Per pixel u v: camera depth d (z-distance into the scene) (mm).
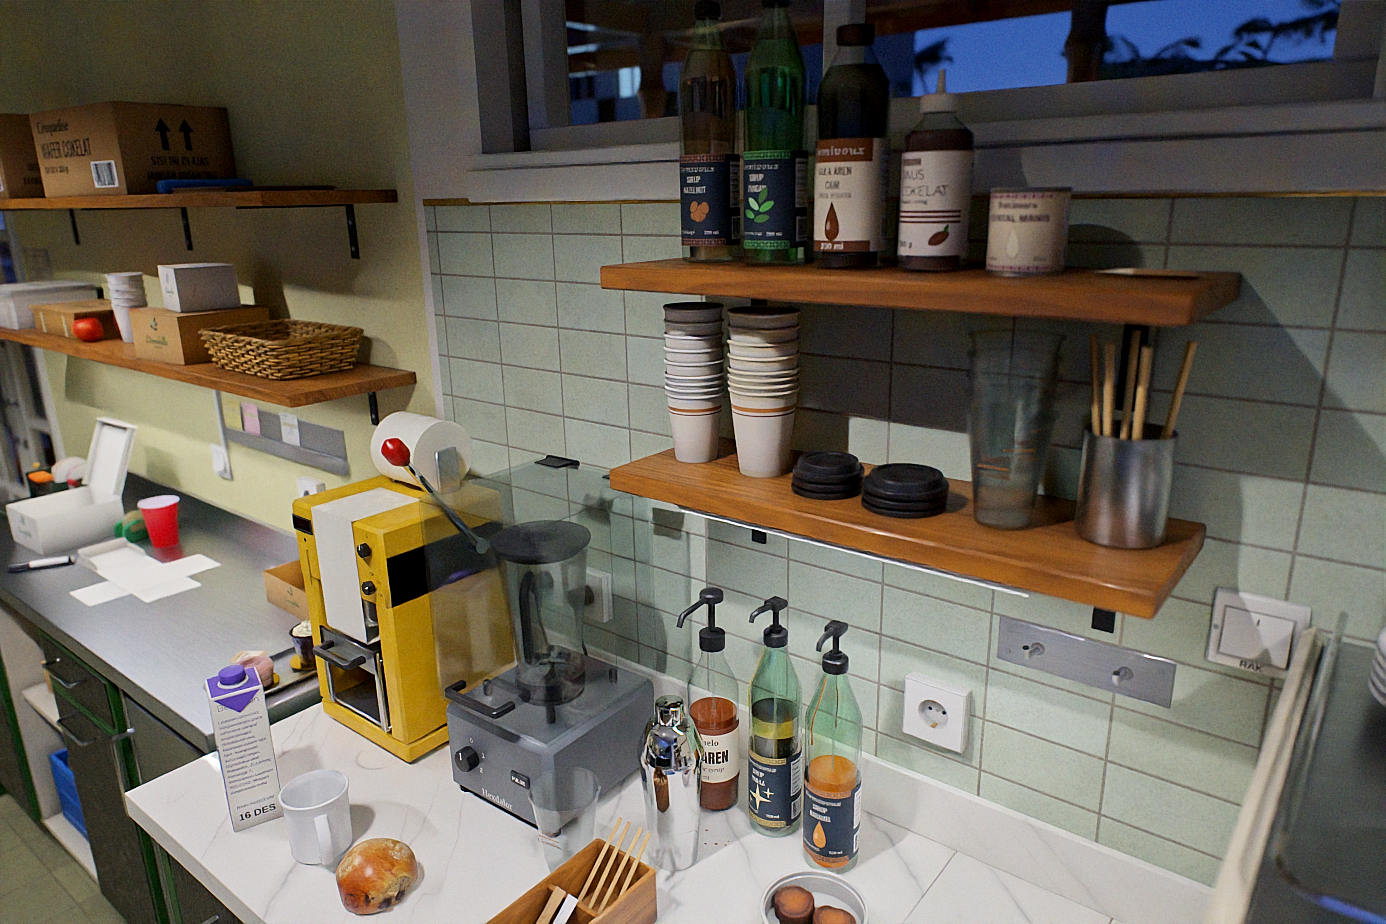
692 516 1426
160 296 2435
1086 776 1120
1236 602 965
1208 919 557
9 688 2496
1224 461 947
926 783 1255
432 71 1567
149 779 1908
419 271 1717
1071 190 970
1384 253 827
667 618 1513
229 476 2407
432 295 1709
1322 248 855
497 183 1513
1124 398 943
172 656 1831
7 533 2536
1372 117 798
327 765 1469
